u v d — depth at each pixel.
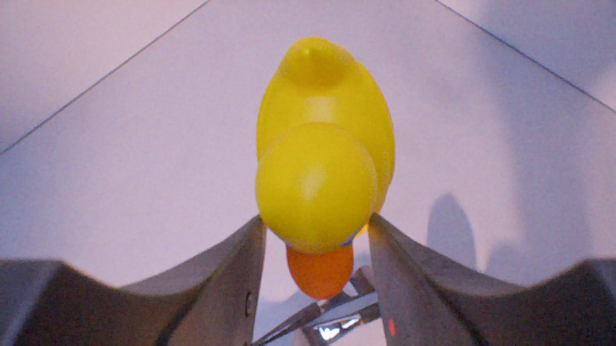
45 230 0.453
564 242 0.444
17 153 0.492
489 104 0.516
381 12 0.579
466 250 0.442
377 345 0.404
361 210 0.118
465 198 0.466
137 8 0.504
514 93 0.522
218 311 0.086
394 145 0.163
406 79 0.532
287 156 0.116
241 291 0.108
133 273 0.434
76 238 0.449
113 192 0.471
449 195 0.467
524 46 0.537
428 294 0.077
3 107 0.454
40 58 0.449
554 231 0.449
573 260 0.436
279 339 0.407
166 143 0.496
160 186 0.474
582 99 0.518
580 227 0.451
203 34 0.565
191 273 0.084
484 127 0.503
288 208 0.113
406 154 0.488
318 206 0.111
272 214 0.118
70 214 0.461
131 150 0.493
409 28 0.567
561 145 0.492
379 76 0.534
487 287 0.069
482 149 0.491
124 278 0.432
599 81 0.497
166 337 0.060
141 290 0.067
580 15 0.457
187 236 0.450
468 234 0.449
